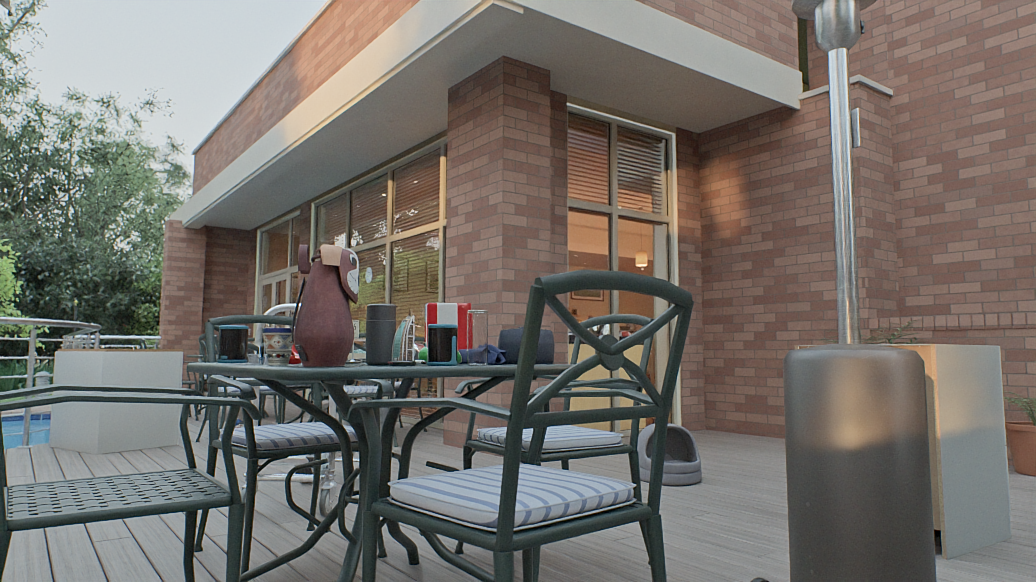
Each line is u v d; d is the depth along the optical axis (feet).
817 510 6.291
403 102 20.722
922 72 19.449
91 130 71.413
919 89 19.486
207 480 5.929
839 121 6.894
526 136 17.677
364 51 19.113
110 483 5.795
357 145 25.036
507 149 17.282
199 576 7.660
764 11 19.889
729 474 14.232
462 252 18.474
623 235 56.338
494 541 4.048
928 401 8.698
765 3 19.949
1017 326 15.708
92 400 4.671
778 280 20.704
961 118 18.570
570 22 15.162
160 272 57.143
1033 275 17.055
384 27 21.070
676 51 17.253
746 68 18.987
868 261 18.713
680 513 10.720
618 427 20.484
